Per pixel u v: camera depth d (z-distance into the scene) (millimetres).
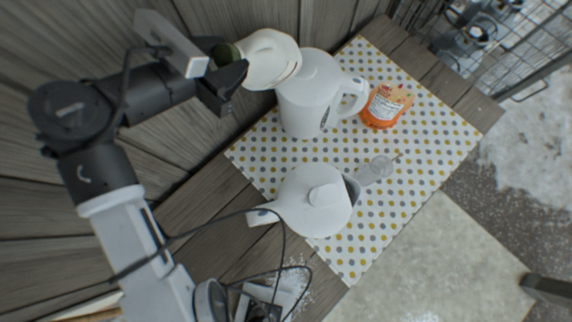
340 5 689
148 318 246
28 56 270
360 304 1371
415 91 801
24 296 593
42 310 709
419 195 719
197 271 662
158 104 288
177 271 268
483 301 1384
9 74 269
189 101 518
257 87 464
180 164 680
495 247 1456
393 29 860
